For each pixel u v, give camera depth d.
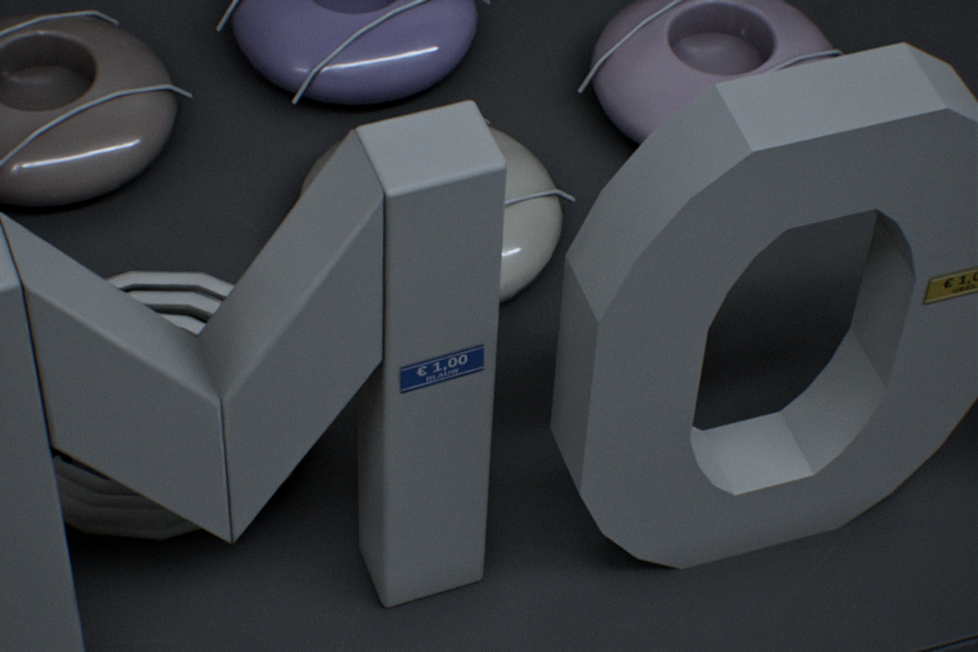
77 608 0.718
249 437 0.684
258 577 0.786
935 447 0.790
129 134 0.888
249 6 0.937
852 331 0.770
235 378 0.665
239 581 0.785
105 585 0.782
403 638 0.773
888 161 0.666
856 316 0.764
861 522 0.811
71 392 0.640
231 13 0.946
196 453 0.680
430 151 0.639
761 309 0.873
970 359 0.757
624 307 0.676
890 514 0.814
